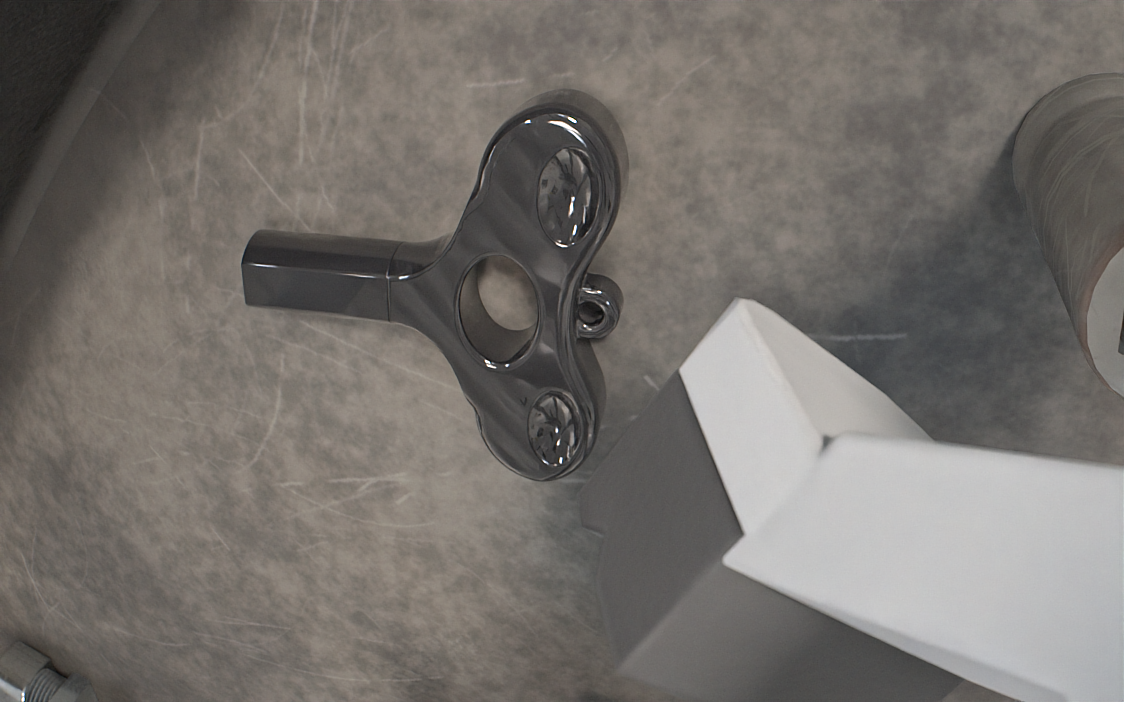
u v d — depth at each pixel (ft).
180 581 0.494
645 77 0.343
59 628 0.521
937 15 0.337
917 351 0.435
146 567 0.484
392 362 0.413
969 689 0.595
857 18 0.336
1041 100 0.358
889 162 0.376
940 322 0.426
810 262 0.403
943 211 0.392
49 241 0.329
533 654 0.550
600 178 0.338
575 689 0.573
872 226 0.394
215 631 0.526
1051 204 0.316
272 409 0.421
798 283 0.409
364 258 0.351
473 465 0.456
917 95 0.358
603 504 0.165
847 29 0.338
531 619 0.530
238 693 0.570
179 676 0.558
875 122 0.364
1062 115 0.342
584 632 0.539
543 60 0.332
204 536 0.471
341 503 0.464
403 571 0.500
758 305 0.176
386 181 0.355
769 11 0.331
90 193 0.321
